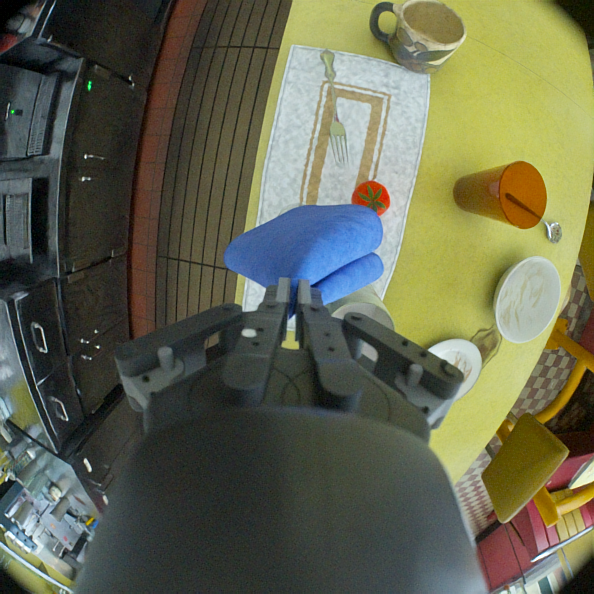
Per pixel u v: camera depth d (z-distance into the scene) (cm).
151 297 155.8
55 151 71.3
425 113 35.4
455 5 26.4
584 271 57.7
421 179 39.6
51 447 87.2
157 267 149.2
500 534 202.8
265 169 41.1
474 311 45.8
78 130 75.4
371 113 36.6
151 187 134.2
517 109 32.3
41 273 88.3
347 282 22.3
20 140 63.5
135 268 150.6
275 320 10.5
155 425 6.2
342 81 35.2
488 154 36.4
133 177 132.8
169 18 98.2
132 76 90.8
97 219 104.9
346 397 6.8
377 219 23.9
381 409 7.4
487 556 199.3
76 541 136.1
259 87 113.4
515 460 73.1
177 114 120.1
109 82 79.0
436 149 37.6
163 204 137.0
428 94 34.2
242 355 8.0
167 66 110.2
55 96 63.1
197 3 94.5
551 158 34.1
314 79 35.4
